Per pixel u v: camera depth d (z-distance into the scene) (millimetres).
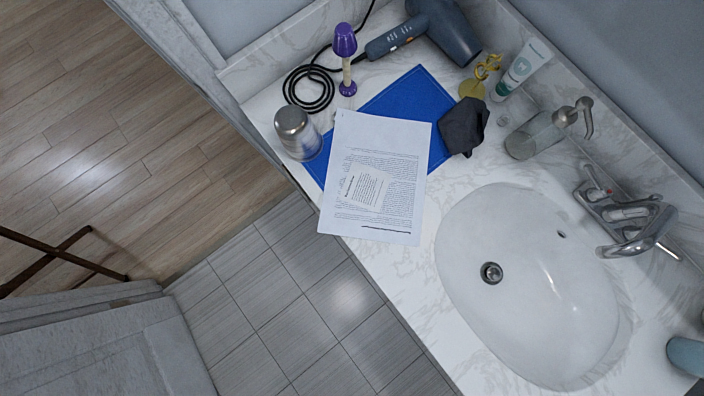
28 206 1424
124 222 1408
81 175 1453
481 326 635
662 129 445
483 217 686
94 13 1631
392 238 532
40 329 776
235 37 470
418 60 601
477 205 670
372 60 587
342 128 568
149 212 1417
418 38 611
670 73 393
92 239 1393
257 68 531
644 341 499
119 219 1411
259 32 493
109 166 1461
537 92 563
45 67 1567
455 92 588
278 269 1365
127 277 1351
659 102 425
